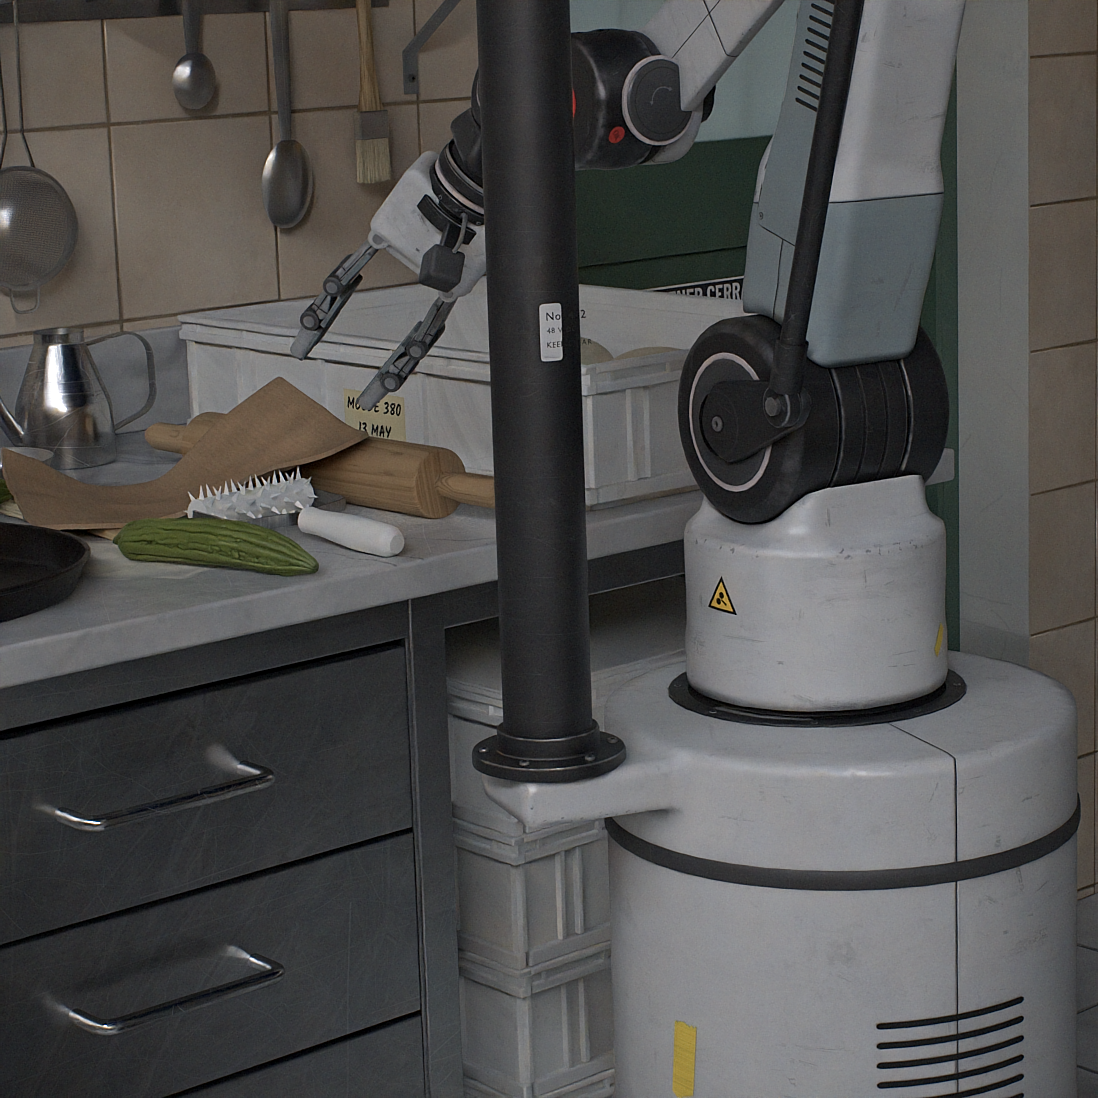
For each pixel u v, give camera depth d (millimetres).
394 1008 2288
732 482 1703
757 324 1680
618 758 1630
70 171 2815
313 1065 2239
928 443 1712
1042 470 3906
